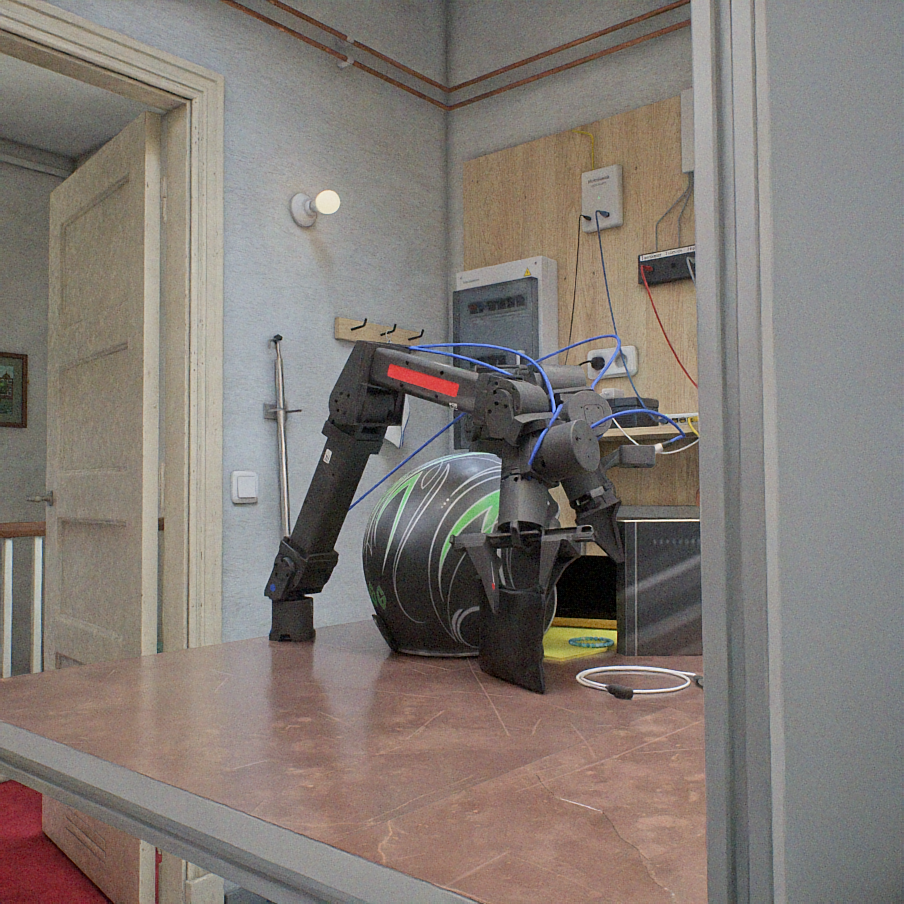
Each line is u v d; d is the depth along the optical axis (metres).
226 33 2.296
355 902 0.553
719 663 0.395
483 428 1.436
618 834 0.568
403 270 2.773
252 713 0.881
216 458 2.206
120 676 1.060
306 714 0.876
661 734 0.797
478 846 0.551
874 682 0.474
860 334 0.476
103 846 2.377
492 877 0.507
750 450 0.388
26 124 4.180
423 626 1.146
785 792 0.375
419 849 0.547
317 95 2.526
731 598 0.399
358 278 2.625
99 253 2.548
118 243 2.430
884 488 0.500
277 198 2.405
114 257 2.452
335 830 0.578
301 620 1.300
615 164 2.484
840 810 0.427
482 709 0.891
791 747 0.382
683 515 2.249
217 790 0.657
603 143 2.546
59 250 2.800
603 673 1.059
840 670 0.433
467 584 1.126
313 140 2.509
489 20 2.853
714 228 0.402
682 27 2.384
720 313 0.401
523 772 0.693
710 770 0.396
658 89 2.459
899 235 0.542
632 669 1.076
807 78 0.425
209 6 2.259
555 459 1.018
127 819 0.729
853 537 0.455
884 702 0.487
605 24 2.574
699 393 0.404
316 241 2.505
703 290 0.405
